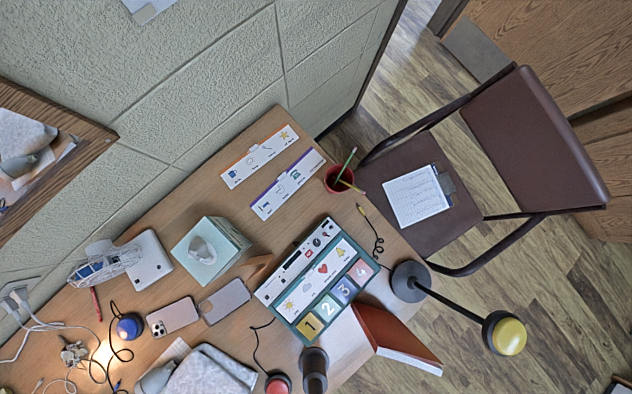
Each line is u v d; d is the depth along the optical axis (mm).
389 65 1483
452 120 1435
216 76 410
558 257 1318
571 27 879
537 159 616
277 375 519
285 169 606
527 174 662
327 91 861
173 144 475
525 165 656
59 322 533
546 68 1081
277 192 595
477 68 1410
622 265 1313
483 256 661
